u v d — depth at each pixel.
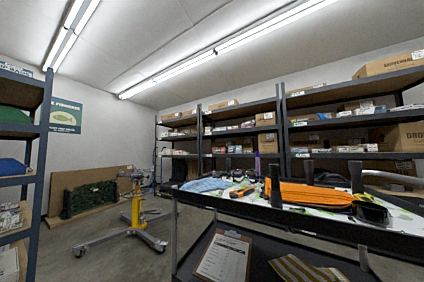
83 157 2.160
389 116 1.107
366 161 1.391
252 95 2.313
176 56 1.619
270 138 1.665
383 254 1.108
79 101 2.151
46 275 0.964
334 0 0.975
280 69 1.910
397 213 0.317
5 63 0.812
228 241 0.662
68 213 1.691
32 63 1.704
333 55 1.644
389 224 0.271
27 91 1.023
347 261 0.530
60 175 1.820
